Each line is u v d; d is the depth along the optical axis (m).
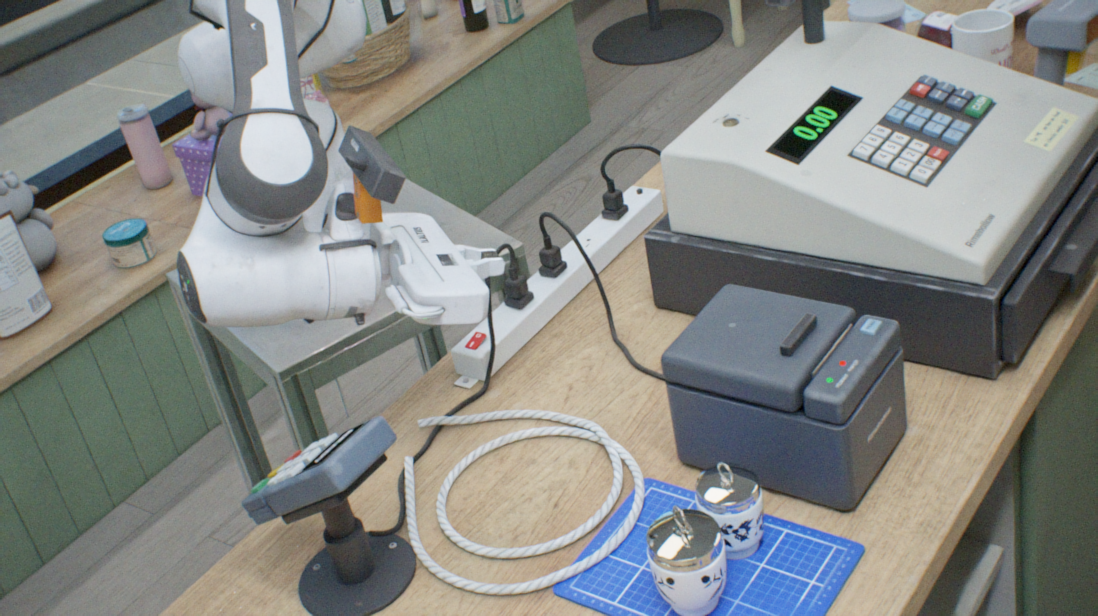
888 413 1.300
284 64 1.245
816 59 1.647
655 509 1.324
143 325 3.027
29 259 2.881
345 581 1.308
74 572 2.892
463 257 1.357
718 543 1.158
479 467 1.437
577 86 4.252
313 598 1.305
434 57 3.838
